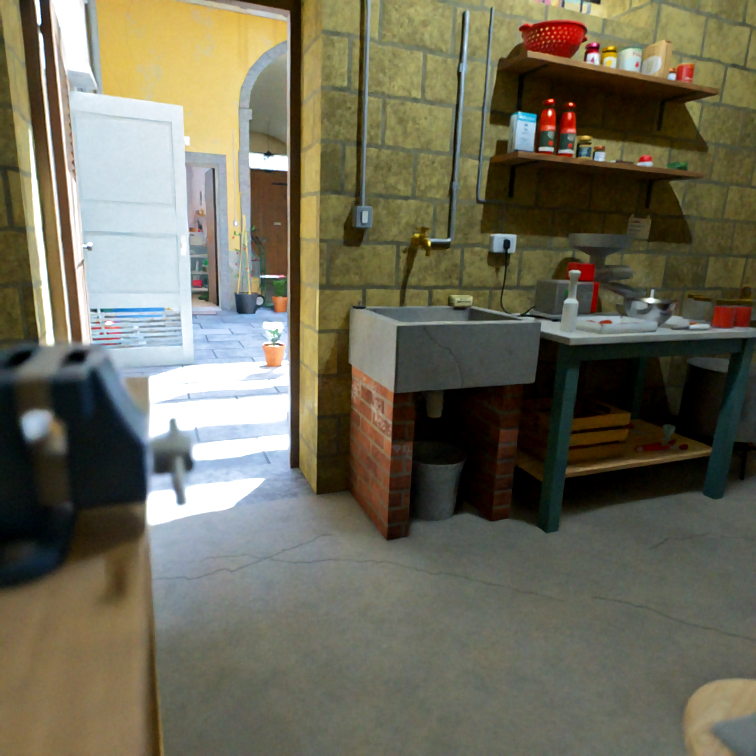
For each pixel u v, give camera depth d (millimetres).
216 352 5276
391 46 2064
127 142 4141
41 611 327
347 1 1969
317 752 1196
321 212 2117
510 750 1218
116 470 389
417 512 2228
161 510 2218
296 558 1920
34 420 385
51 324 2094
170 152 4289
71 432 372
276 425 3283
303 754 1190
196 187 12938
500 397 2114
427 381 1895
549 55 2098
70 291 2231
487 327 1933
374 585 1786
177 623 1577
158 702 951
